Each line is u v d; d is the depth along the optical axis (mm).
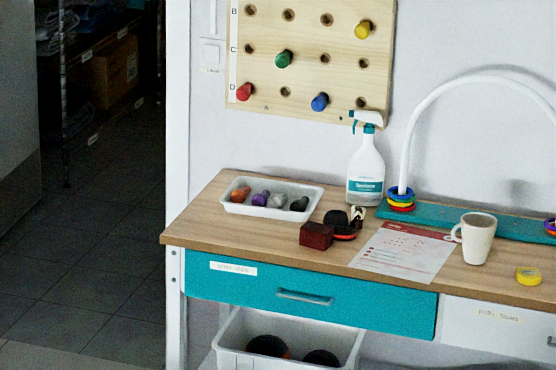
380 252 3229
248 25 3473
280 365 3457
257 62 3506
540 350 3085
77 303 4564
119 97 6116
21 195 5166
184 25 3572
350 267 3150
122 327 4419
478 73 3384
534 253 3262
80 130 5722
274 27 3452
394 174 3567
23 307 4521
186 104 3664
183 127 3695
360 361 3777
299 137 3611
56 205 5340
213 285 3296
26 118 5121
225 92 3570
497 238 3336
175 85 3651
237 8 3463
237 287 3276
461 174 3507
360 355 3823
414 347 3757
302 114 3524
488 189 3499
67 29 5514
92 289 4667
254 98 3550
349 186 3477
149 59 7243
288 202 3488
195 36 3590
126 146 5991
